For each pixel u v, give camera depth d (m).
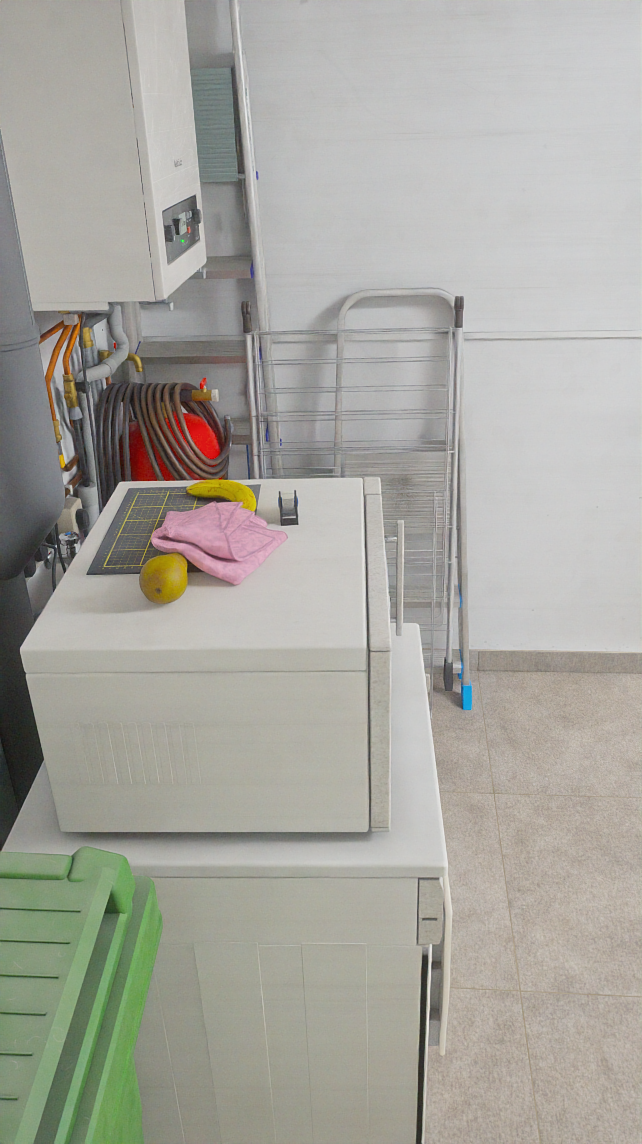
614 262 2.384
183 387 2.295
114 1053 0.794
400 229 2.387
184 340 2.560
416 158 2.304
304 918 1.213
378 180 2.335
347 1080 1.374
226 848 1.192
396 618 1.527
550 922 2.099
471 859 2.278
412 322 2.498
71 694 1.097
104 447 2.303
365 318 2.503
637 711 2.791
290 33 2.196
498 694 2.891
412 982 1.266
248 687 1.084
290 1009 1.302
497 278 2.426
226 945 1.241
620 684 2.918
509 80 2.206
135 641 1.074
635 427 2.588
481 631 2.949
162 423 2.188
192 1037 1.340
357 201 2.363
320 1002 1.291
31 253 1.770
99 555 1.274
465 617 2.736
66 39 1.591
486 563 2.831
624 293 2.418
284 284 2.477
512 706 2.833
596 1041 1.836
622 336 2.460
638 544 2.759
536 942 2.052
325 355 2.561
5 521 1.539
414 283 2.449
